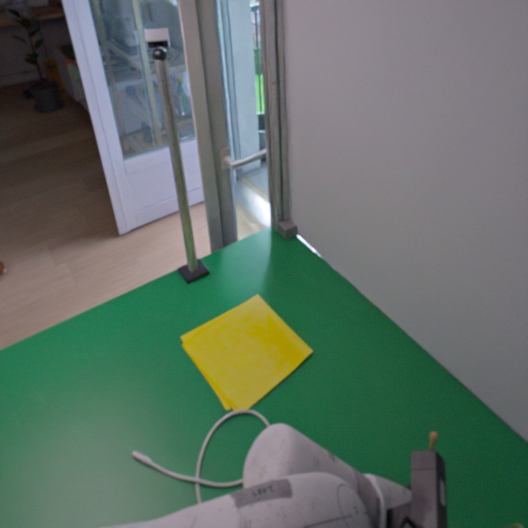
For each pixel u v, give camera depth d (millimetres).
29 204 2974
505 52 660
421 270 943
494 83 688
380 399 917
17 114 4129
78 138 3725
